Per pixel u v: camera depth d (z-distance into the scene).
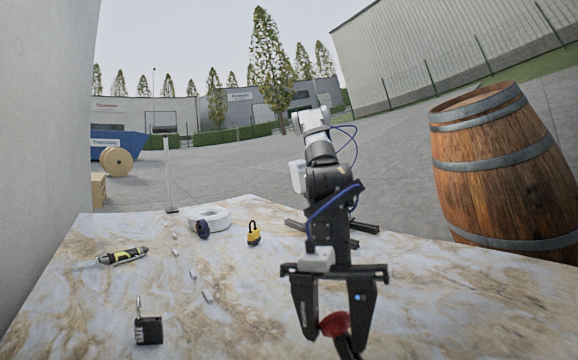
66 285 0.258
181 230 0.612
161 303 0.246
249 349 0.145
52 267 0.306
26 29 0.582
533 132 0.429
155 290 0.284
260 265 0.360
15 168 0.416
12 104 0.465
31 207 0.444
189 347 0.153
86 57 1.648
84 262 0.340
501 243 0.339
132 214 0.762
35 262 0.361
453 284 0.140
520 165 0.404
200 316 0.214
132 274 0.336
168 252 0.454
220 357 0.136
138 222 0.676
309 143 0.364
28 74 0.589
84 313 0.197
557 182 0.299
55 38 0.879
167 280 0.322
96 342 0.147
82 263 0.335
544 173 0.337
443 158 0.714
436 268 0.181
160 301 0.252
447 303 0.120
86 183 1.288
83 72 1.525
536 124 0.441
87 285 0.272
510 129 0.490
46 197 0.571
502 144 0.488
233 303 0.242
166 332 0.179
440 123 0.799
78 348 0.132
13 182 0.388
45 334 0.140
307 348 0.131
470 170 0.553
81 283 0.275
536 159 0.375
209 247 0.480
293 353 0.129
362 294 0.129
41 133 0.646
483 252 0.160
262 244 0.462
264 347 0.145
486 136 0.554
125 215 0.743
